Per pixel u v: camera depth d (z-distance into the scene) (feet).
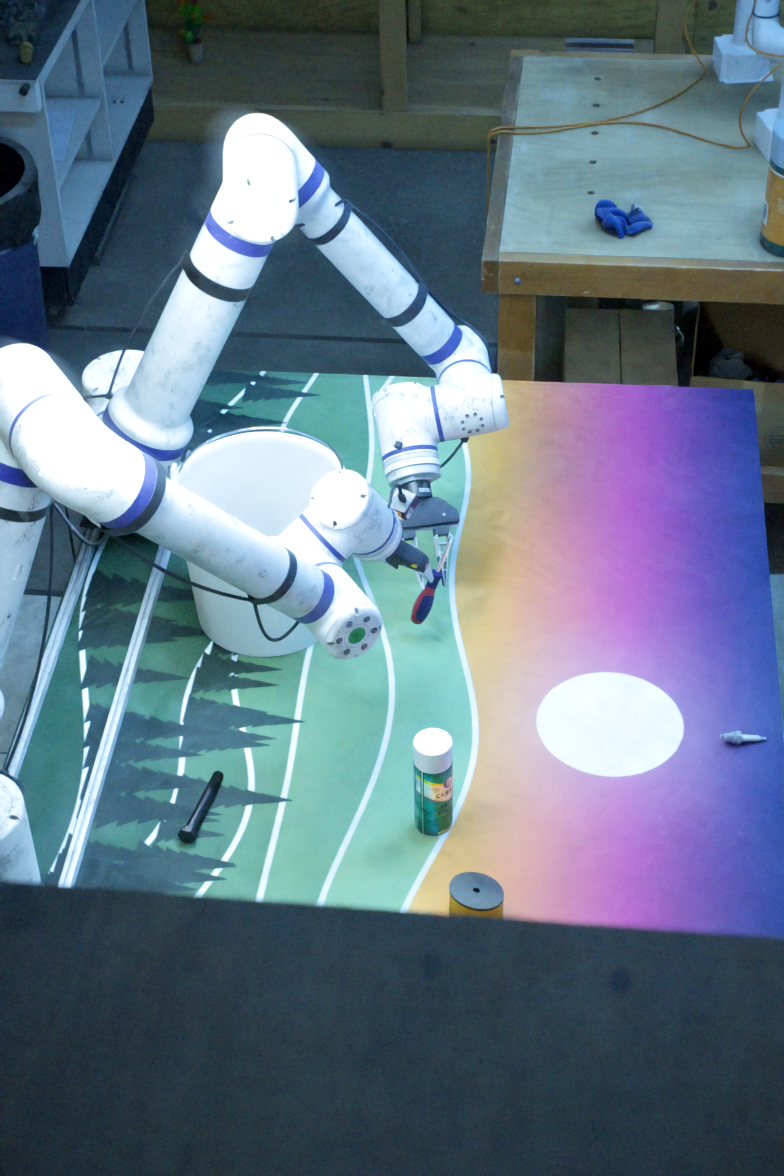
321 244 10.529
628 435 12.430
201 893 9.557
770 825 9.803
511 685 10.653
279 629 10.734
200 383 10.518
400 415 10.812
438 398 10.811
